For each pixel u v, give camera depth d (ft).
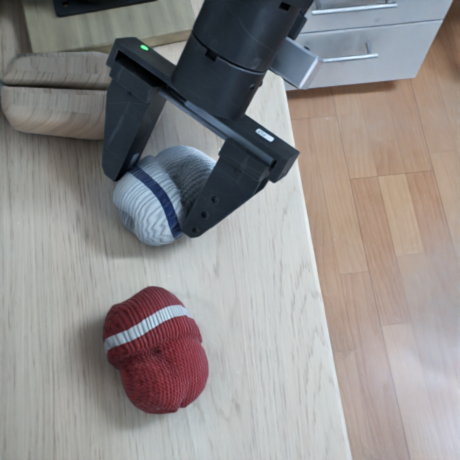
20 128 1.812
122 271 1.720
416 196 4.961
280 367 1.644
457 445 4.319
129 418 1.587
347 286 4.682
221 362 1.643
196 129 1.883
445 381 4.464
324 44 4.563
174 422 1.587
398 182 4.999
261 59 1.431
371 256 4.772
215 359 1.645
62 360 1.632
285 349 1.660
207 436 1.578
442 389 4.444
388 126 5.174
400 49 4.737
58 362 1.630
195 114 1.554
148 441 1.570
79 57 1.823
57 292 1.694
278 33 1.409
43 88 1.791
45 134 1.839
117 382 1.617
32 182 1.803
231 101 1.470
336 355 4.499
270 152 1.484
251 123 1.544
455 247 4.821
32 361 1.629
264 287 1.718
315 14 4.076
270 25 1.384
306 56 1.588
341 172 5.013
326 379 1.637
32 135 1.856
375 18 4.385
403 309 4.635
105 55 1.835
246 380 1.629
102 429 1.576
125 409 1.594
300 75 1.598
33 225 1.758
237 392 1.618
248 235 1.770
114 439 1.569
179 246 1.751
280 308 1.699
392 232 4.847
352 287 4.681
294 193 1.820
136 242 1.751
